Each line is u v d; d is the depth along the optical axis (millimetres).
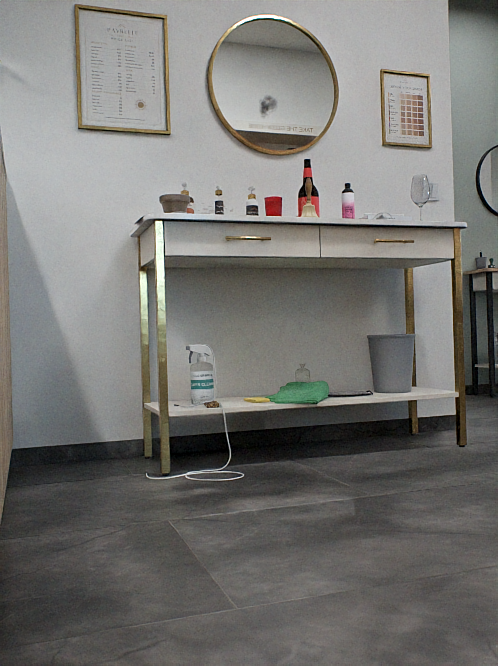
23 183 2527
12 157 2516
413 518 1666
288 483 2095
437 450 2589
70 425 2571
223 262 2521
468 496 1868
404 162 3055
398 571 1303
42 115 2552
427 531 1555
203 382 2474
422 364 3071
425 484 2027
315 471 2264
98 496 1997
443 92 3126
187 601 1186
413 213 3066
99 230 2615
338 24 2957
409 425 2989
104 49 2623
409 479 2101
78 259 2588
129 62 2654
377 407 2994
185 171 2728
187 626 1084
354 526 1612
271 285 2841
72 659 983
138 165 2667
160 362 2259
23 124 2530
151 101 2680
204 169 2753
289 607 1147
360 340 2972
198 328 2737
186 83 2734
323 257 2469
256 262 2555
